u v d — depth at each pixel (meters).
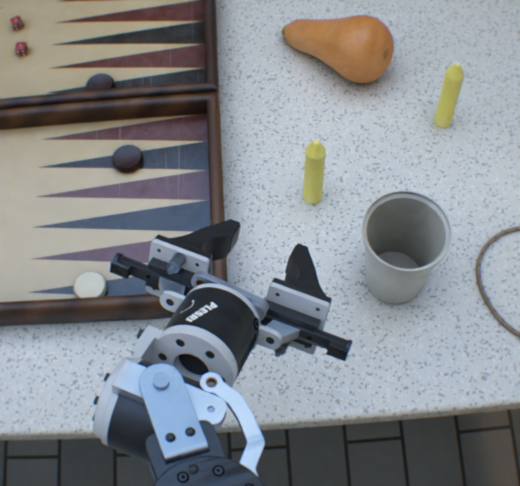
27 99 0.812
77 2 0.904
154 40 0.872
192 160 0.798
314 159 0.718
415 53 0.869
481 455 1.401
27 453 1.416
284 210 0.780
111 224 0.766
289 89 0.847
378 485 1.382
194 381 0.484
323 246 0.761
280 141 0.817
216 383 0.475
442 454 1.404
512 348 0.710
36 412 0.691
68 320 0.723
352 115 0.831
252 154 0.810
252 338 0.544
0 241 0.760
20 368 0.710
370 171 0.799
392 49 0.821
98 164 0.798
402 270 0.650
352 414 0.687
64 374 0.707
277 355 0.574
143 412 0.461
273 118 0.830
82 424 0.685
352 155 0.808
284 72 0.858
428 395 0.692
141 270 0.584
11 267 0.747
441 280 0.743
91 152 0.805
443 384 0.697
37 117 0.809
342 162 0.804
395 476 1.389
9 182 0.791
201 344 0.509
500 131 0.820
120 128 0.818
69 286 0.737
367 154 0.808
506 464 1.391
